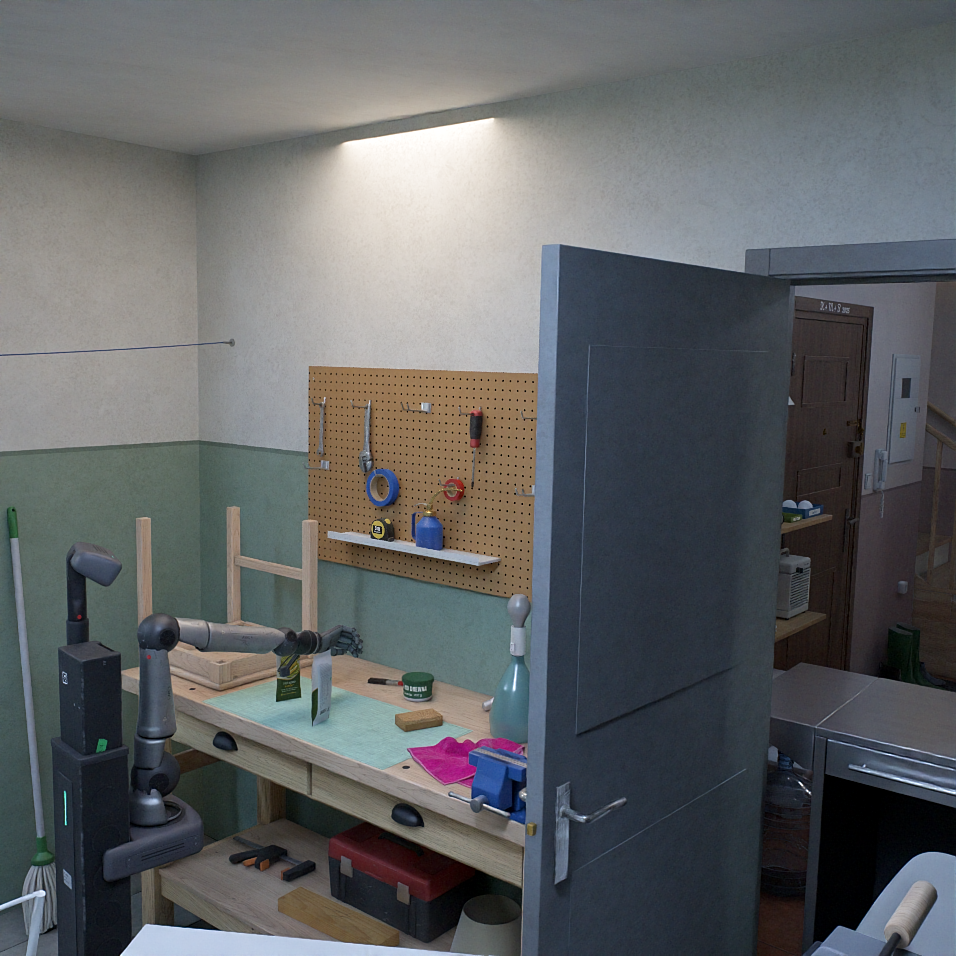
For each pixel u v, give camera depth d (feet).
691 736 7.095
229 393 11.897
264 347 11.435
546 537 5.692
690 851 7.237
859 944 3.564
